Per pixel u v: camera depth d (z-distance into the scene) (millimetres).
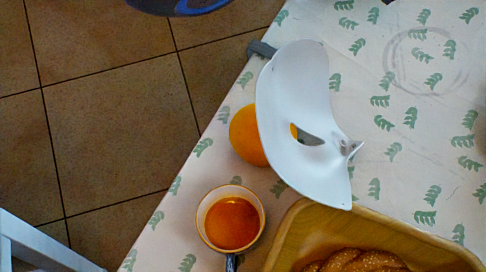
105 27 1617
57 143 1515
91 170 1486
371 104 691
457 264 582
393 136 677
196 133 1502
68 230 1441
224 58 1566
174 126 1512
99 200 1460
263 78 589
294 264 627
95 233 1434
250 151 628
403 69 703
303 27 729
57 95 1559
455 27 716
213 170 676
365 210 585
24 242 910
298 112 653
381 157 669
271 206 658
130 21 1618
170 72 1562
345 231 626
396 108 687
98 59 1586
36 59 1598
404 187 657
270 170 672
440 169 661
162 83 1553
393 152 671
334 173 615
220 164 678
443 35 714
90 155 1499
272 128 600
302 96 662
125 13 1627
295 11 736
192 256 646
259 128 567
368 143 676
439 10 725
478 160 662
